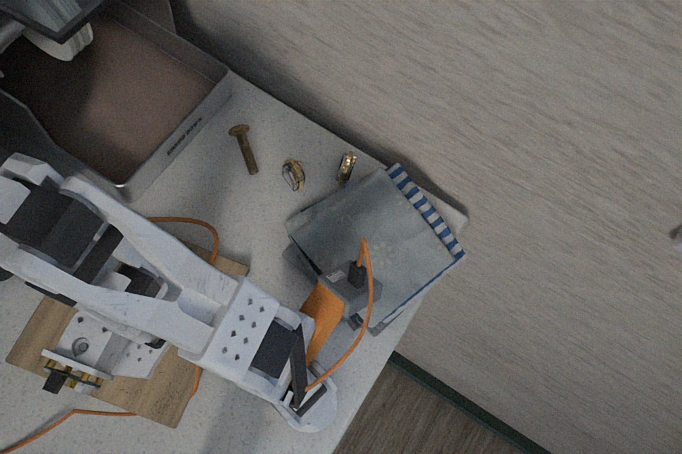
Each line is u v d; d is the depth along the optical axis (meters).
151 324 0.278
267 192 0.561
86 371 0.391
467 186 0.575
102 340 0.405
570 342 0.741
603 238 0.518
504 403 1.159
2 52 0.578
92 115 0.564
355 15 0.461
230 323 0.294
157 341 0.436
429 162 0.578
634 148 0.410
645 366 0.677
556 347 0.779
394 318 0.524
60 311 0.480
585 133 0.425
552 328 0.737
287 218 0.553
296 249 0.529
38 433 0.443
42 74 0.573
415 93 0.500
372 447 1.327
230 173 0.564
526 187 0.521
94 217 0.265
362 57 0.500
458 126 0.504
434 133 0.532
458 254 0.546
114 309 0.267
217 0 0.555
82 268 0.304
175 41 0.572
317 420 0.424
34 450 0.450
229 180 0.560
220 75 0.577
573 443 1.114
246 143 0.563
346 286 0.384
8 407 0.459
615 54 0.356
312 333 0.373
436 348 1.111
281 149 0.581
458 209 0.623
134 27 0.598
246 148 0.561
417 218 0.543
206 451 0.466
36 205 0.256
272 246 0.540
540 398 1.000
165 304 0.283
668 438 0.820
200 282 0.293
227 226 0.542
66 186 0.261
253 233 0.543
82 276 0.306
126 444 0.460
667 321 0.571
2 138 0.546
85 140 0.552
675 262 0.489
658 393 0.717
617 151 0.422
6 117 0.517
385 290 0.520
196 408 0.477
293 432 0.480
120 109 0.569
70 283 0.255
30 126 0.481
